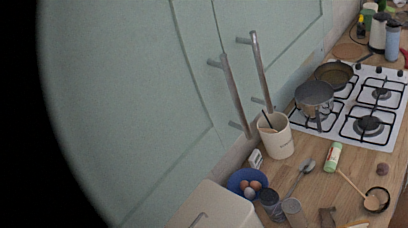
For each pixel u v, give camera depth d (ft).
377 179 3.060
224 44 1.362
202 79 1.223
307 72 4.933
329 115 4.125
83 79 0.615
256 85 1.680
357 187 2.967
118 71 0.779
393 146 3.516
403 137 3.673
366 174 3.142
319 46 5.301
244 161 3.287
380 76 4.972
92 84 0.655
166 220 0.903
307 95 4.287
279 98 4.083
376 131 3.790
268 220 2.506
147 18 0.908
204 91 1.240
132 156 0.811
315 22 2.415
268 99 1.570
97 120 0.662
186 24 1.096
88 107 0.627
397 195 2.818
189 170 1.119
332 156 3.262
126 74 0.818
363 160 3.351
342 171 3.200
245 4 1.530
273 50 1.879
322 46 5.440
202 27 1.196
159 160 0.960
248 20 1.577
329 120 4.027
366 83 4.808
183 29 1.082
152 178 0.901
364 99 4.433
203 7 1.186
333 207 2.677
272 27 1.834
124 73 0.808
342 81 4.639
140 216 0.751
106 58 0.722
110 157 0.695
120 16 0.776
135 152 0.831
